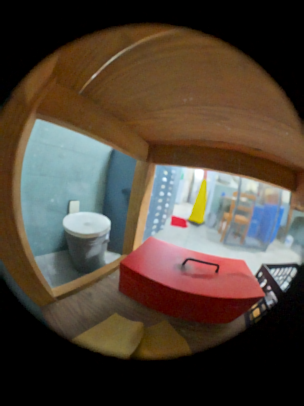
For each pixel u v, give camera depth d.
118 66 0.065
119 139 0.266
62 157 0.460
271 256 0.430
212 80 0.064
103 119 0.198
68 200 0.556
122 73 0.082
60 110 0.100
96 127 0.191
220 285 0.131
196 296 0.122
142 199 0.422
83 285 0.199
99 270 0.303
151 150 0.408
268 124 0.067
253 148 0.175
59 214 0.499
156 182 0.883
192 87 0.095
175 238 1.220
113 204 0.775
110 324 0.084
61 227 0.512
